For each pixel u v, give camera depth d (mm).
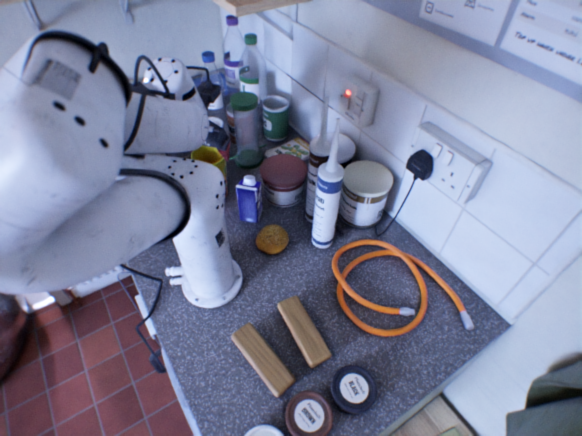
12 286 297
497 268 693
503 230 648
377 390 630
